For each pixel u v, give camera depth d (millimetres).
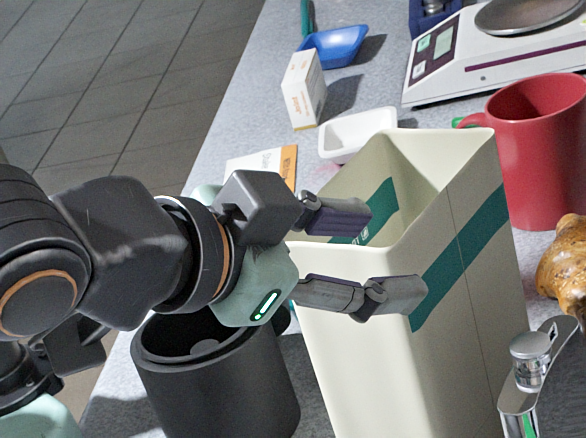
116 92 4284
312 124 1296
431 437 739
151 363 833
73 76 4539
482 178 731
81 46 4791
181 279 471
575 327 716
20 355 905
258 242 490
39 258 406
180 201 473
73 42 4857
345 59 1390
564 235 903
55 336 531
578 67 1203
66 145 4020
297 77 1277
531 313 917
